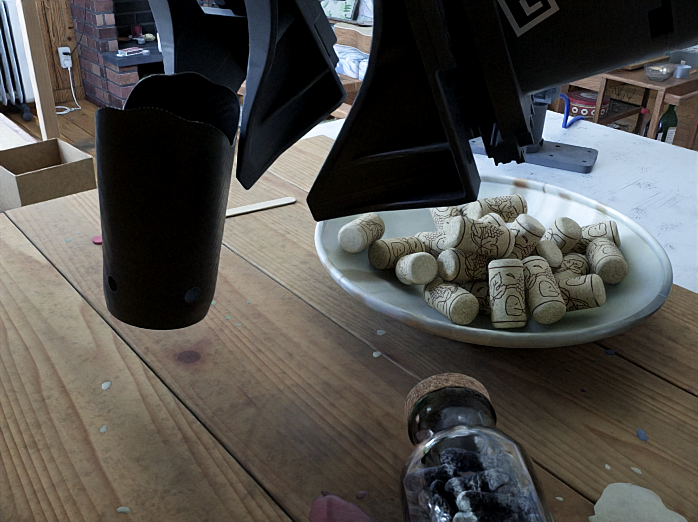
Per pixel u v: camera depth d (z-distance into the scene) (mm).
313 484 349
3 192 748
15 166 786
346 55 3388
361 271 487
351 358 442
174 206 319
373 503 339
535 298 429
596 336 389
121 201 318
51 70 3846
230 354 441
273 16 333
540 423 393
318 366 433
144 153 301
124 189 314
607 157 871
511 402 409
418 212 574
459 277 454
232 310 486
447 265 455
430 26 235
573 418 398
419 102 266
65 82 3924
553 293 427
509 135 261
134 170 307
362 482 351
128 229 326
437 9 232
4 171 722
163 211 319
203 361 434
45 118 843
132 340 451
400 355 446
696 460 372
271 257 556
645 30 243
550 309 423
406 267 458
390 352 449
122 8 3935
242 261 549
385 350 450
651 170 835
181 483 346
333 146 285
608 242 487
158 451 365
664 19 247
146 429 379
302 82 374
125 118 293
